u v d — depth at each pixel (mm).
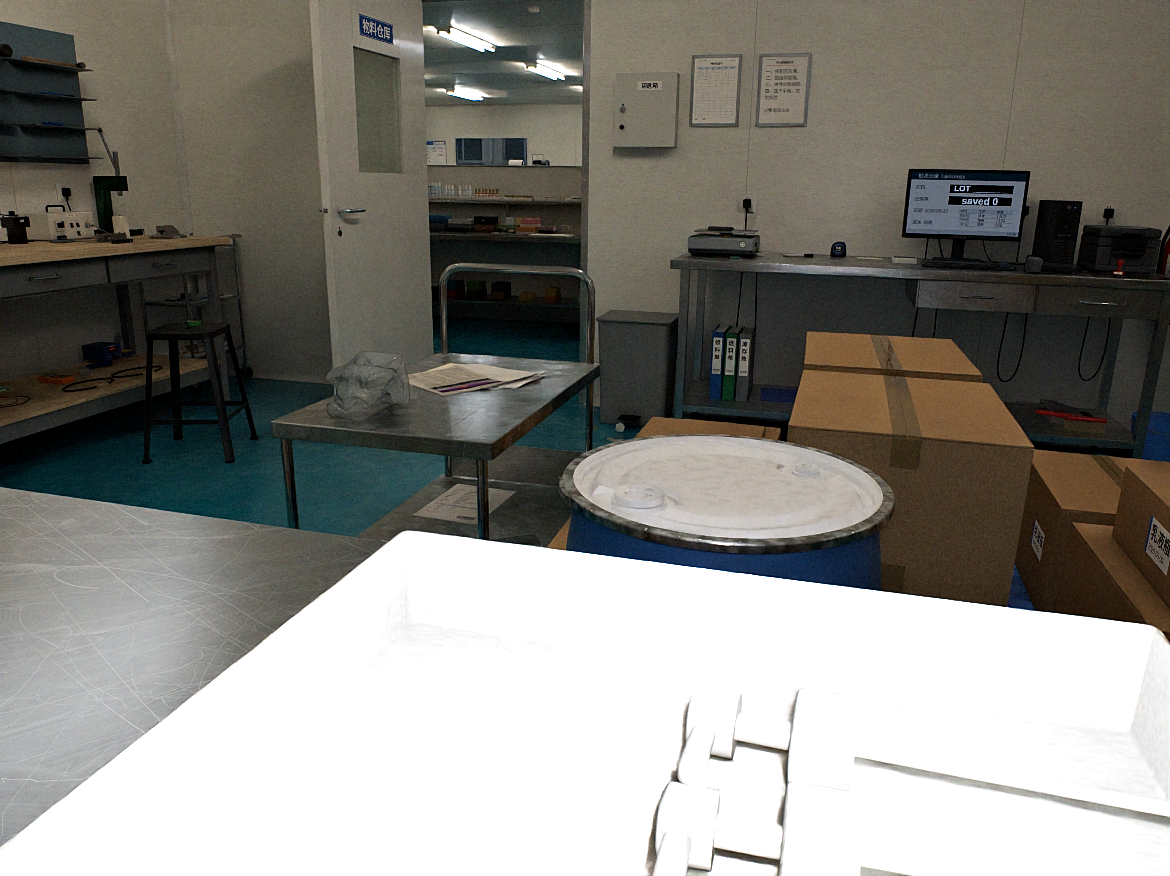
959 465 1428
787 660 297
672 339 4145
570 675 300
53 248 3513
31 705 280
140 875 204
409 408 2077
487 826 228
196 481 3370
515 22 8513
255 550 403
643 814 234
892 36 3791
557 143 17010
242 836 223
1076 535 1830
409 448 1866
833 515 1088
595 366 2592
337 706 280
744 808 236
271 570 382
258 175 4847
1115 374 3905
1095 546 1743
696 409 3846
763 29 3929
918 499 1463
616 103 4122
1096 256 3447
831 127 3962
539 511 2573
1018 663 275
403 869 213
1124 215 3725
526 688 292
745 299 4283
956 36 3722
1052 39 3624
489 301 7023
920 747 263
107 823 192
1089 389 3953
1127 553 1697
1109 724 272
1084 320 3882
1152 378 3299
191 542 410
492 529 2434
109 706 280
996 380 4057
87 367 4103
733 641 301
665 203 4265
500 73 12446
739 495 1156
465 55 10739
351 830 226
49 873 177
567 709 281
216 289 4377
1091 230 3537
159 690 290
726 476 1231
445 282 2687
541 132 17039
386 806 235
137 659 309
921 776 250
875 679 290
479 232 6992
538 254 7313
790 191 4087
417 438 1854
